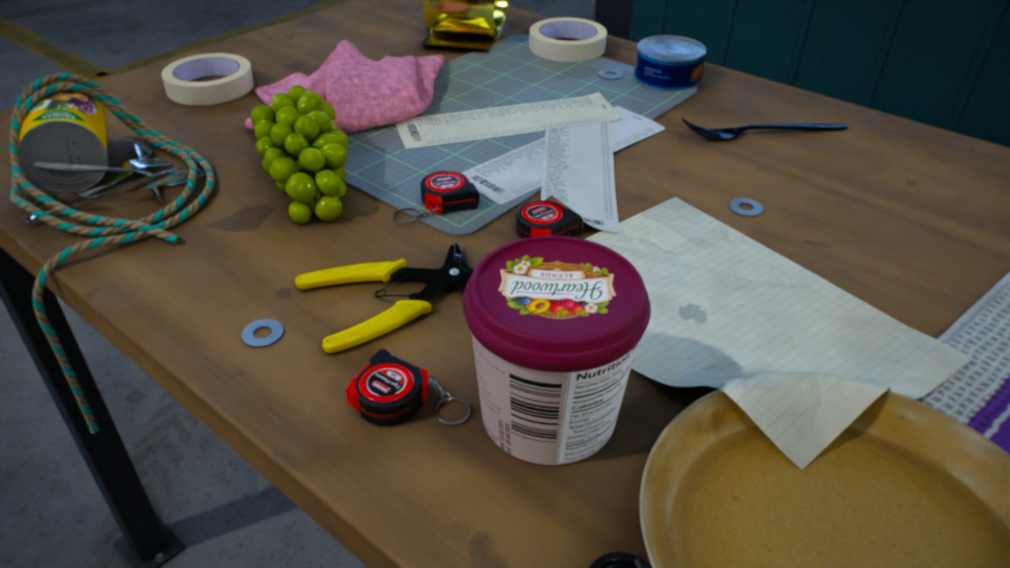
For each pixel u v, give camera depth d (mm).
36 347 997
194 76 979
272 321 606
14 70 2984
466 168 797
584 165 802
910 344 586
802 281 650
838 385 507
